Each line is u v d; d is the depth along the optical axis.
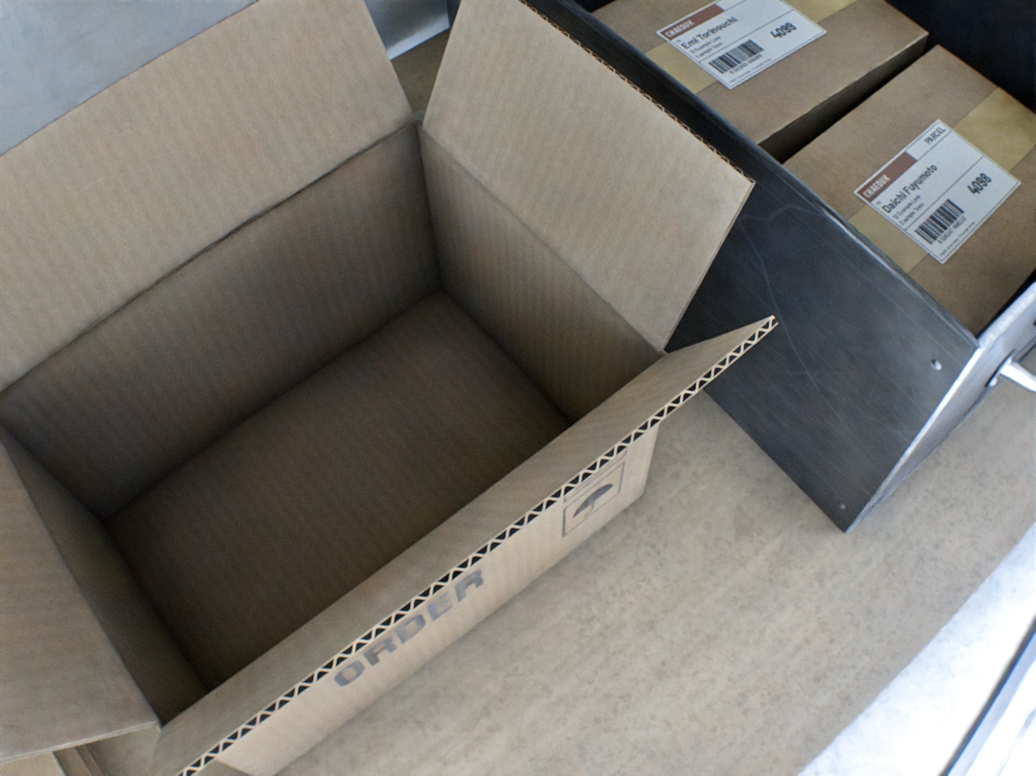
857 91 0.632
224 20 0.447
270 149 0.484
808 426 0.539
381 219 0.565
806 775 0.690
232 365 0.566
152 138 0.448
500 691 0.532
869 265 0.414
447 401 0.619
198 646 0.541
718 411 0.616
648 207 0.429
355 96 0.499
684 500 0.587
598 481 0.503
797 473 0.581
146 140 0.447
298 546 0.572
